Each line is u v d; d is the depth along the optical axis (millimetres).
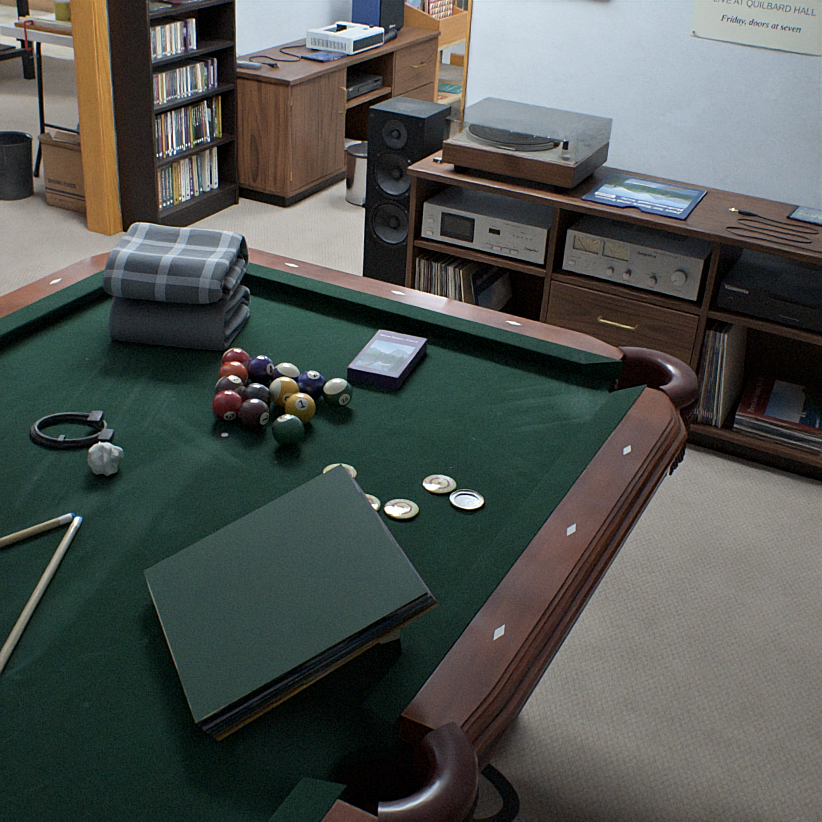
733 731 2479
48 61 7661
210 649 1423
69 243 4767
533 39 3691
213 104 4985
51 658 1474
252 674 1368
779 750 2435
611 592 2891
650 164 3685
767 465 3485
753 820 2261
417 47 5962
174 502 1806
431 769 1297
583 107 3710
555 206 3395
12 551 1669
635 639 2735
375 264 4038
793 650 2729
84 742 1350
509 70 3775
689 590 2916
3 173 5112
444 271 3714
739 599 2894
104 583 1617
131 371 2186
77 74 4574
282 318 2437
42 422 1980
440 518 1809
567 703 2529
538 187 3476
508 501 1864
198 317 2247
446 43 6292
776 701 2569
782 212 3407
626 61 3580
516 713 1416
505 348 2323
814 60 3316
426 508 1832
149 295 2219
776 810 2286
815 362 3659
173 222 4917
